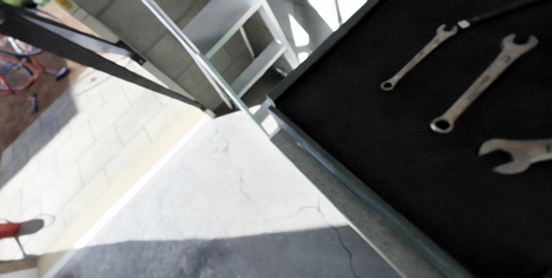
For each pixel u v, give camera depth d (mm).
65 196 1914
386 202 204
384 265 893
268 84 1524
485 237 178
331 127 267
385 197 216
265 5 693
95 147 2038
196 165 1483
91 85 2586
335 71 297
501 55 222
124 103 2150
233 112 1546
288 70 1338
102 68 468
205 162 1463
